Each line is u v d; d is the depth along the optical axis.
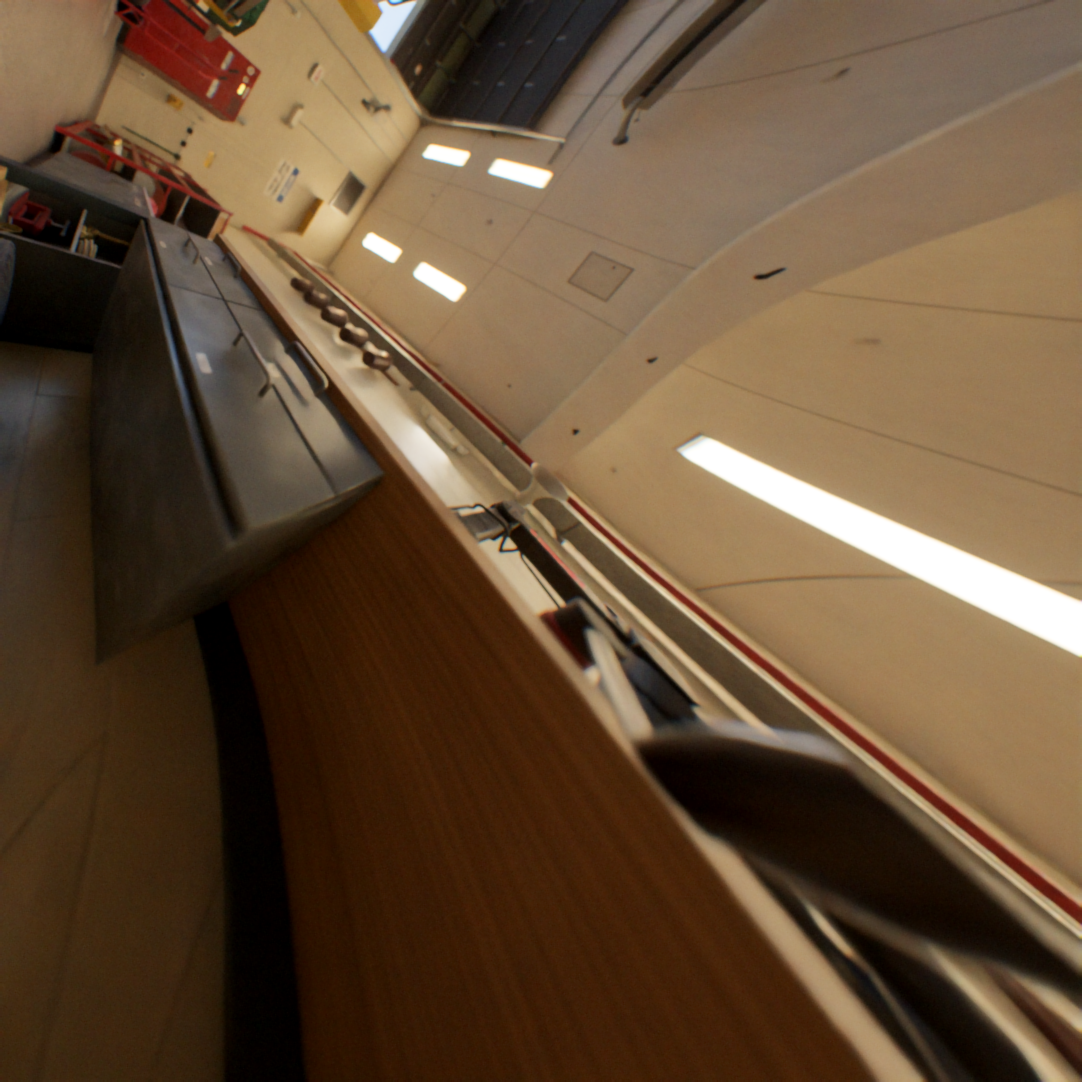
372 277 6.886
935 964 0.288
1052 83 2.085
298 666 0.412
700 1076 0.191
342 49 4.804
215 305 0.581
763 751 0.166
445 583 0.307
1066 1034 1.063
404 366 3.249
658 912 0.194
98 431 0.664
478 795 0.244
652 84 3.145
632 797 0.198
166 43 3.202
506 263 4.745
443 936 0.255
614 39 3.967
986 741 2.086
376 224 7.149
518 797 0.229
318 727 0.361
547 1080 0.222
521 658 0.239
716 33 3.041
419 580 0.329
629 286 3.382
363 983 0.292
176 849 0.364
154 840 0.361
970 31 2.543
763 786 0.163
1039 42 2.425
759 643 2.297
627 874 0.200
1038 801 2.049
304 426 0.399
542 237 4.373
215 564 0.246
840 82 2.725
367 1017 0.289
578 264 3.912
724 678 1.372
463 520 0.436
